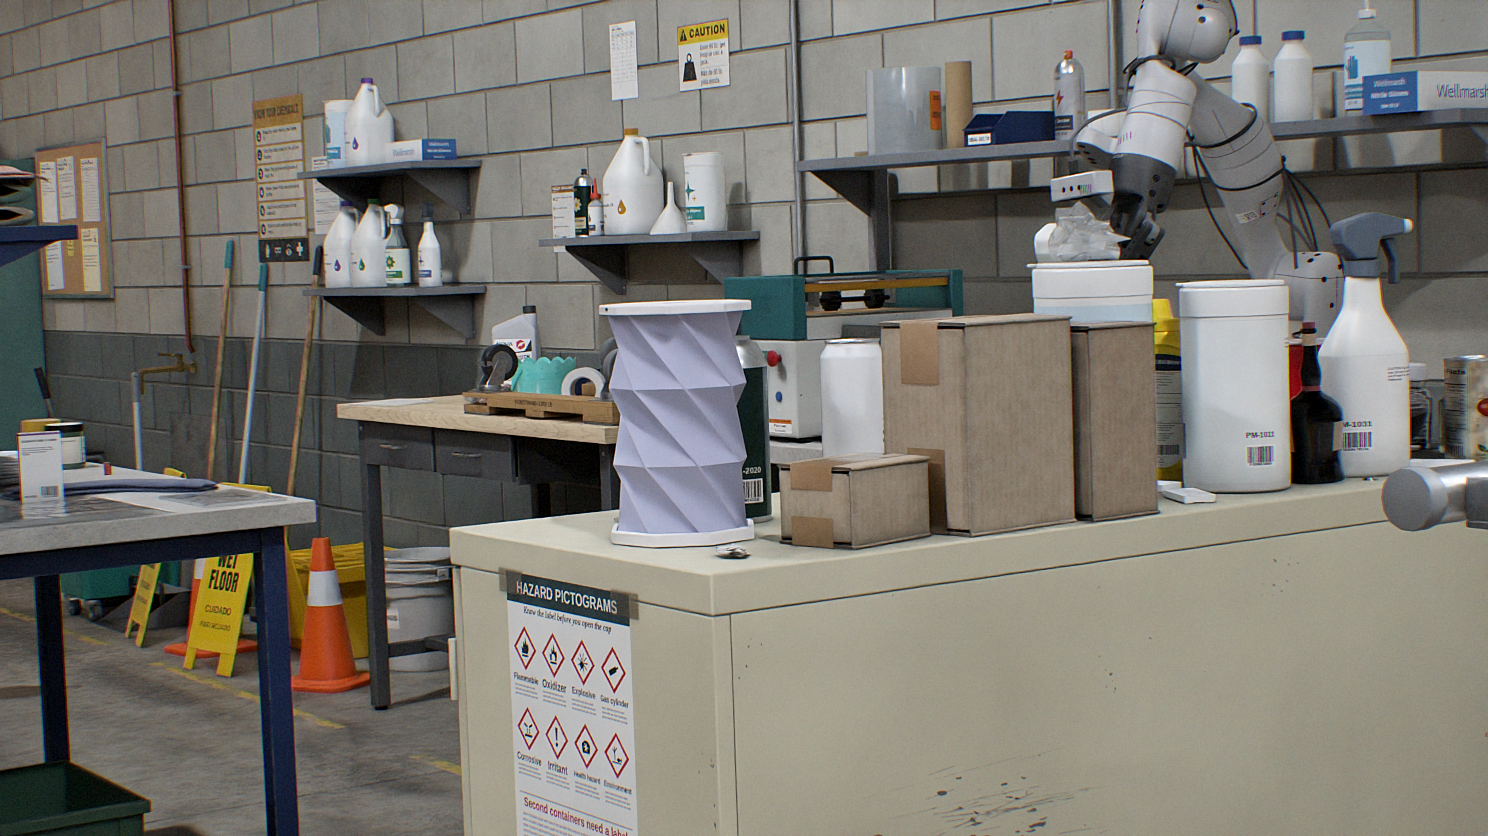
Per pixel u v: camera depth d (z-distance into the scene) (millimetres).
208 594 7724
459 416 6261
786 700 1961
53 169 10864
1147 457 2193
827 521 2035
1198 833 2242
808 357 5018
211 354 9490
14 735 6732
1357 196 4601
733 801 1935
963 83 5316
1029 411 2118
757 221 6279
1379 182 4554
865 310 5265
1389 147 4528
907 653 2032
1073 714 2144
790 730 1965
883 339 2142
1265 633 2282
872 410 2320
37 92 11011
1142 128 2629
